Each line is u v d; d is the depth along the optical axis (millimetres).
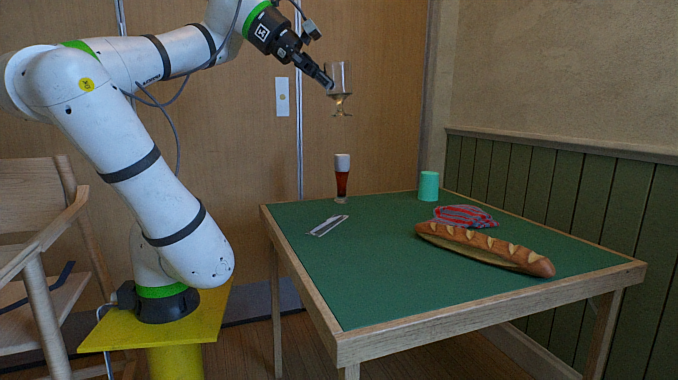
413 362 1429
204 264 694
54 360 693
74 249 1310
